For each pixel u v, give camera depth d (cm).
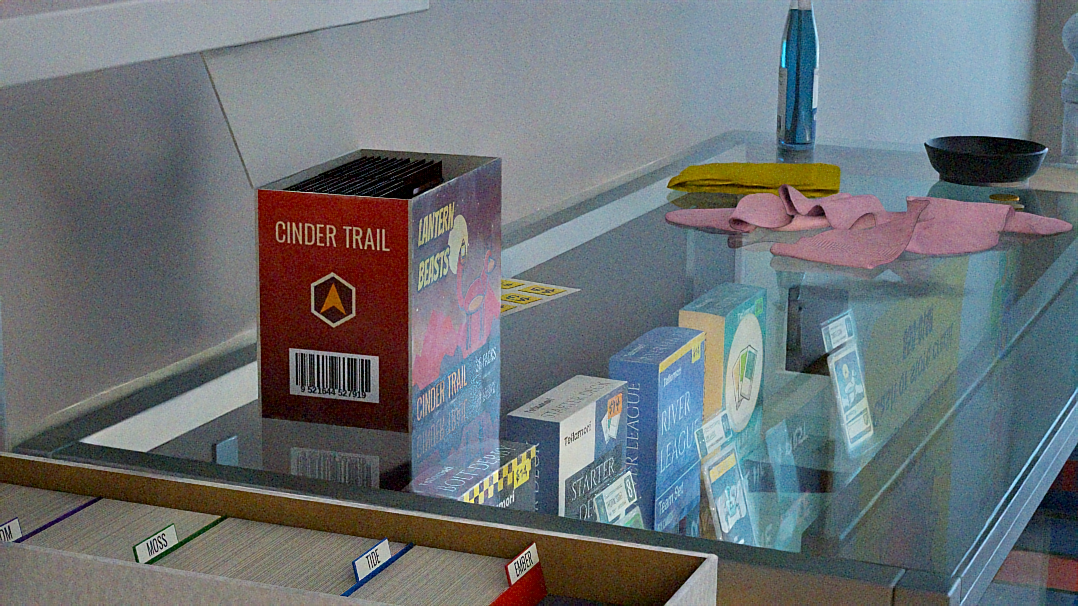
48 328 111.7
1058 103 378.4
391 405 110.0
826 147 212.6
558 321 173.2
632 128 190.2
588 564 86.6
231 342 129.3
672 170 195.9
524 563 85.6
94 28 63.3
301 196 108.9
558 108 173.6
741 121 219.9
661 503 177.5
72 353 114.0
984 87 336.6
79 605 84.0
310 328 110.4
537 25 167.8
